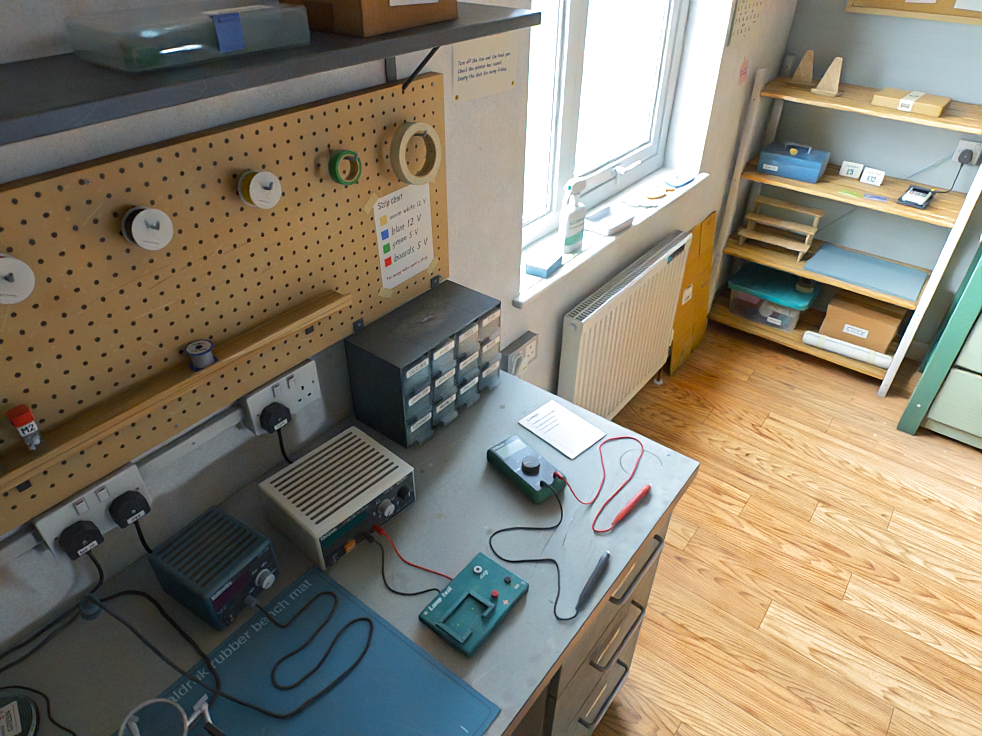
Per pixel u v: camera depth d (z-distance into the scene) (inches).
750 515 90.53
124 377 35.31
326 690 34.46
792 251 117.47
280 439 45.46
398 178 46.49
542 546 42.59
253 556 37.51
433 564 41.36
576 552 42.22
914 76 101.71
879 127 108.00
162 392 35.13
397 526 43.82
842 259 114.64
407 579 40.43
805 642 74.99
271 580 38.64
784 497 93.28
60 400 32.92
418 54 45.11
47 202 29.07
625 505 45.51
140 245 31.46
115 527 39.75
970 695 69.79
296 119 37.91
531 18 38.67
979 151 100.06
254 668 35.51
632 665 72.68
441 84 46.36
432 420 51.16
